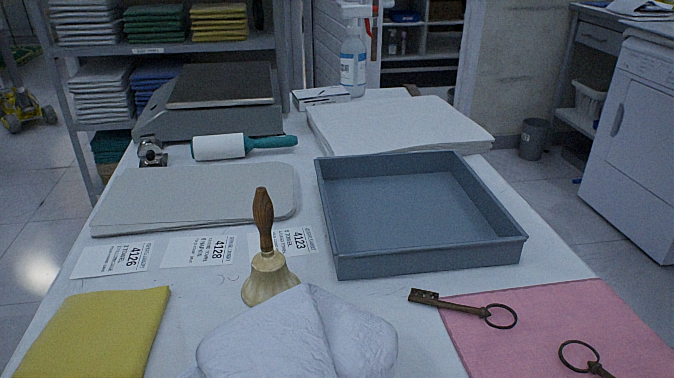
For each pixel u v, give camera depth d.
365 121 1.058
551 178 2.668
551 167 2.788
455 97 2.884
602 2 2.525
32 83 4.224
